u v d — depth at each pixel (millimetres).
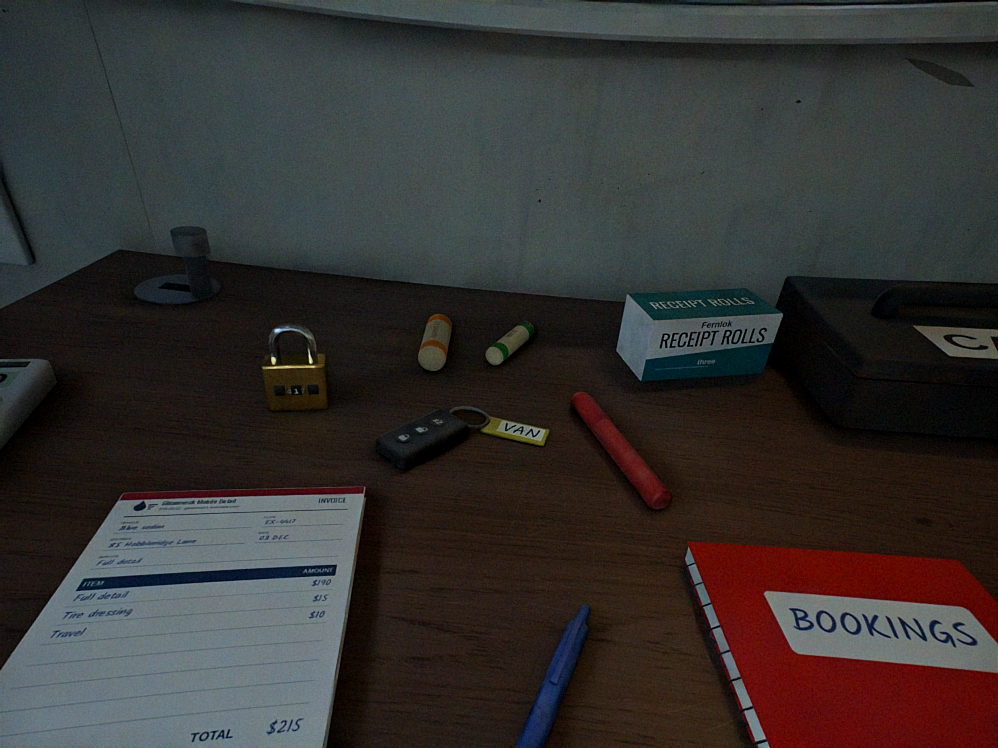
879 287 631
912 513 450
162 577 351
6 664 309
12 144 720
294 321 641
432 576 371
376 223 720
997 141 635
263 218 731
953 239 681
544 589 368
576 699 314
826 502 452
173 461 447
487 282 744
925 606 363
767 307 584
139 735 283
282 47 643
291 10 627
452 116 657
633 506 434
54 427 473
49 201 747
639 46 614
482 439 488
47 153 720
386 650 330
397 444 453
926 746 298
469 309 694
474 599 359
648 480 434
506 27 584
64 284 672
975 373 502
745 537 416
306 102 665
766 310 578
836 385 536
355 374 560
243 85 663
